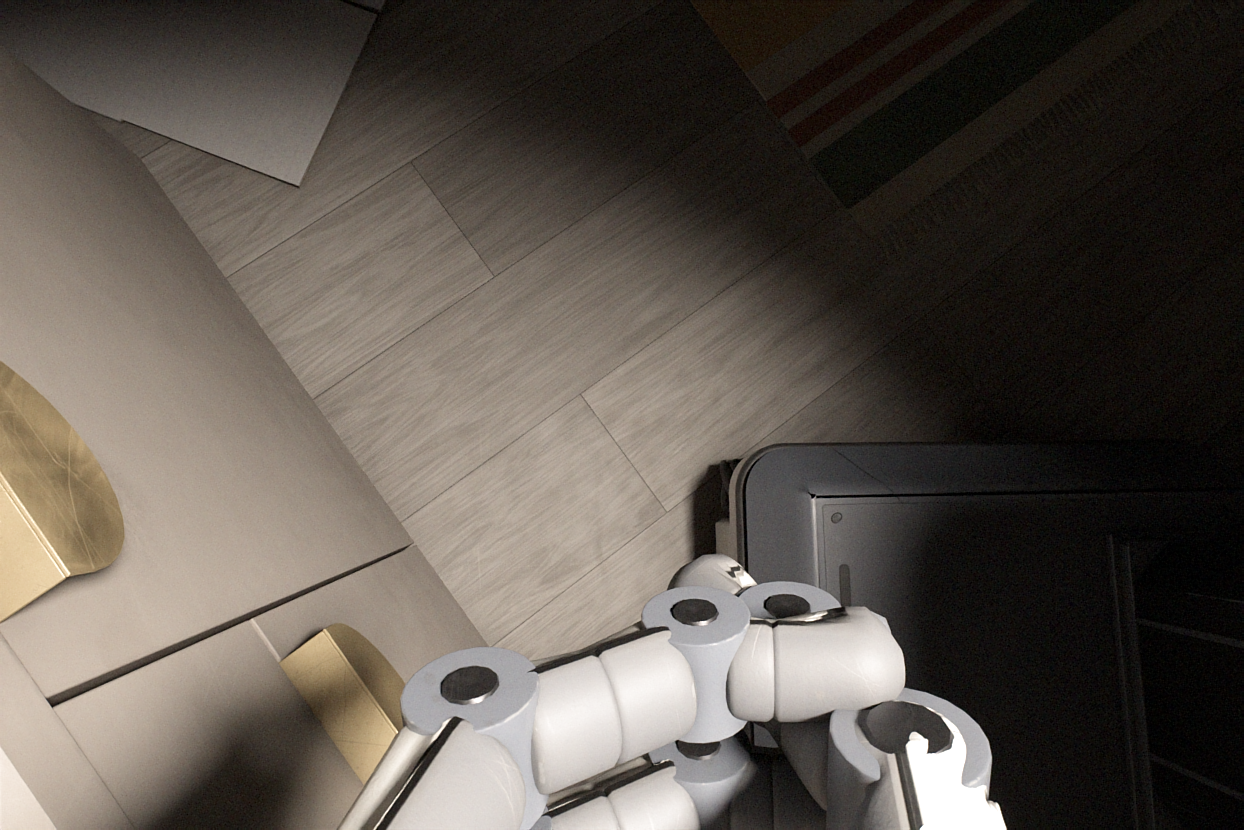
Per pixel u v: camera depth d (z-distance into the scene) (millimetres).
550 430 1006
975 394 1073
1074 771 757
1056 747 758
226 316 778
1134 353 1106
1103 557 787
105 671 264
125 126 997
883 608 757
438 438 990
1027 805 748
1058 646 771
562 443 1005
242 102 1009
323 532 595
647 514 1006
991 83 1131
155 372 494
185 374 545
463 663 104
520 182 1043
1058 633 772
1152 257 1128
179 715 285
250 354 764
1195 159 1156
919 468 812
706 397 1033
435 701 97
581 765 100
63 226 517
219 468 485
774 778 116
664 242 1054
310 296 995
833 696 107
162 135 998
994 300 1094
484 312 1016
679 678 106
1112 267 1119
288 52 1023
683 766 117
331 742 379
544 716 98
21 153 537
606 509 1001
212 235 992
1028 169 1125
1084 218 1124
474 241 1026
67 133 685
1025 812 747
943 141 1113
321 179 1015
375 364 993
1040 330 1095
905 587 762
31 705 222
